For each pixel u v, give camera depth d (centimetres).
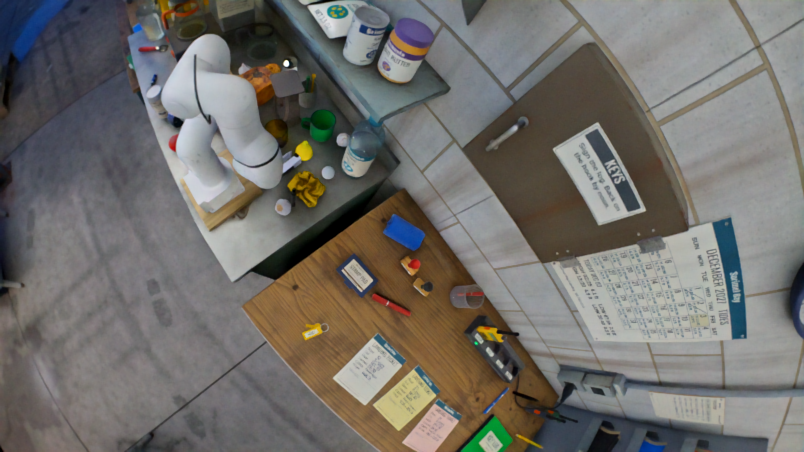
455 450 72.8
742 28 11.5
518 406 87.4
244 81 32.9
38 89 77.3
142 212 117.1
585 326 64.0
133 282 105.1
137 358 93.7
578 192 38.5
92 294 88.9
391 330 78.2
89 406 65.4
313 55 85.6
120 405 77.8
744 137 17.9
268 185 52.8
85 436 55.2
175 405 95.6
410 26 39.5
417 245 82.0
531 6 32.4
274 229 72.8
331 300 73.9
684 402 42.2
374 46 43.2
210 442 96.8
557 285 65.0
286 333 66.0
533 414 85.5
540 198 45.3
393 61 43.7
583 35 29.8
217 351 117.8
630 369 56.5
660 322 42.6
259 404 117.9
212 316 122.5
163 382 97.0
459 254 93.7
